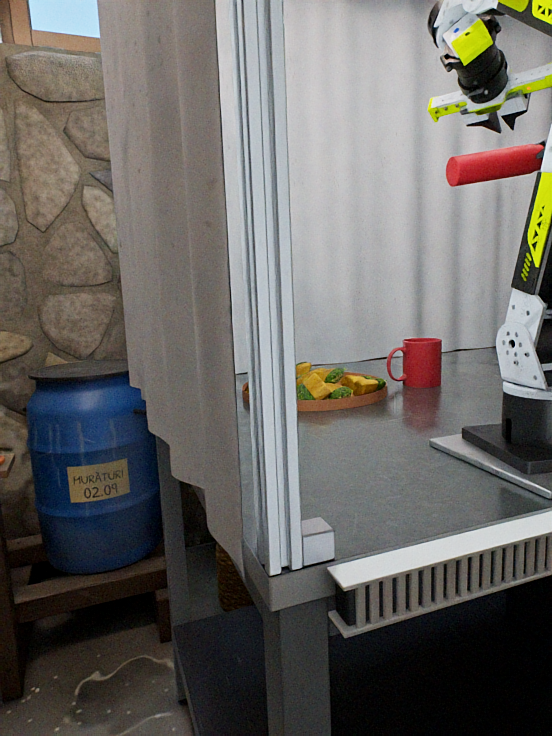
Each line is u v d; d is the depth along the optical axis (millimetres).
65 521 1514
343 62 1300
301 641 429
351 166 1348
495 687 1058
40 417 1484
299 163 1309
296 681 433
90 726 1282
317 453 680
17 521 1892
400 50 1354
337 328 1404
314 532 411
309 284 1372
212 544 2142
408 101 1377
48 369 1634
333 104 1308
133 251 985
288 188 358
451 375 1176
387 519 485
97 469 1494
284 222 360
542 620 1141
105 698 1366
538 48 1510
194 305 439
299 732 442
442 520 479
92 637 1605
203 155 375
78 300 1850
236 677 1110
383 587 403
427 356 1042
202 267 405
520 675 1087
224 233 354
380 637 1214
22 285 1780
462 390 1017
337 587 410
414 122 1394
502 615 1277
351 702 1033
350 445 707
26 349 1813
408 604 417
